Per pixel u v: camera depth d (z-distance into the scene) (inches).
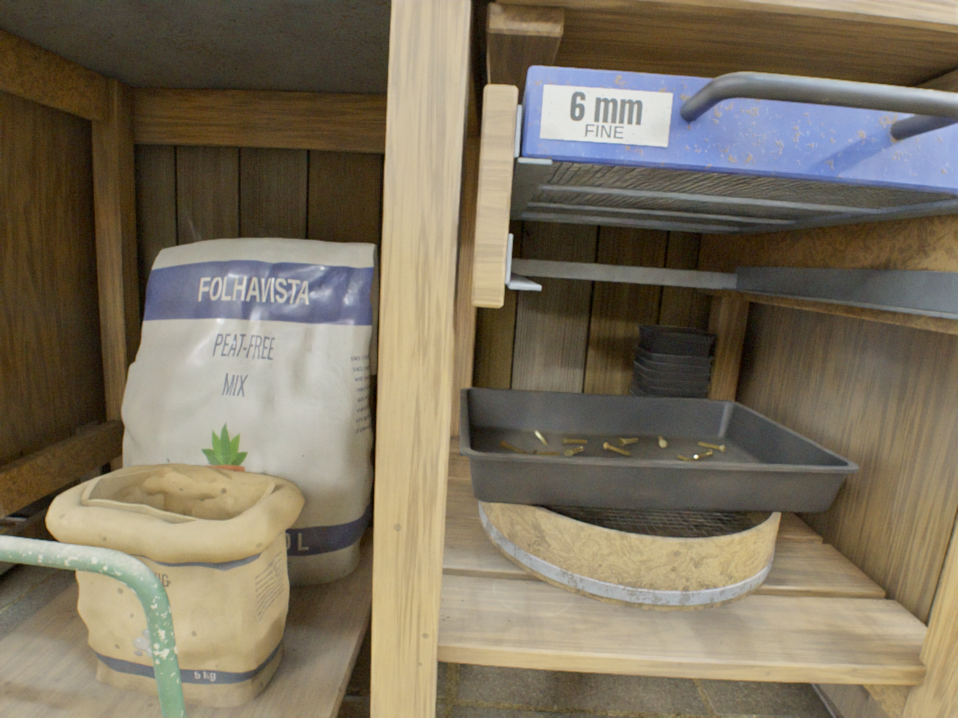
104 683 20.66
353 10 20.96
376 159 33.99
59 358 30.98
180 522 18.95
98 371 34.40
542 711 25.86
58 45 25.58
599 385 36.10
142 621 19.50
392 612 13.86
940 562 17.46
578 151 11.79
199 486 22.68
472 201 31.32
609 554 17.49
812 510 19.40
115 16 22.10
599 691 27.29
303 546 27.75
